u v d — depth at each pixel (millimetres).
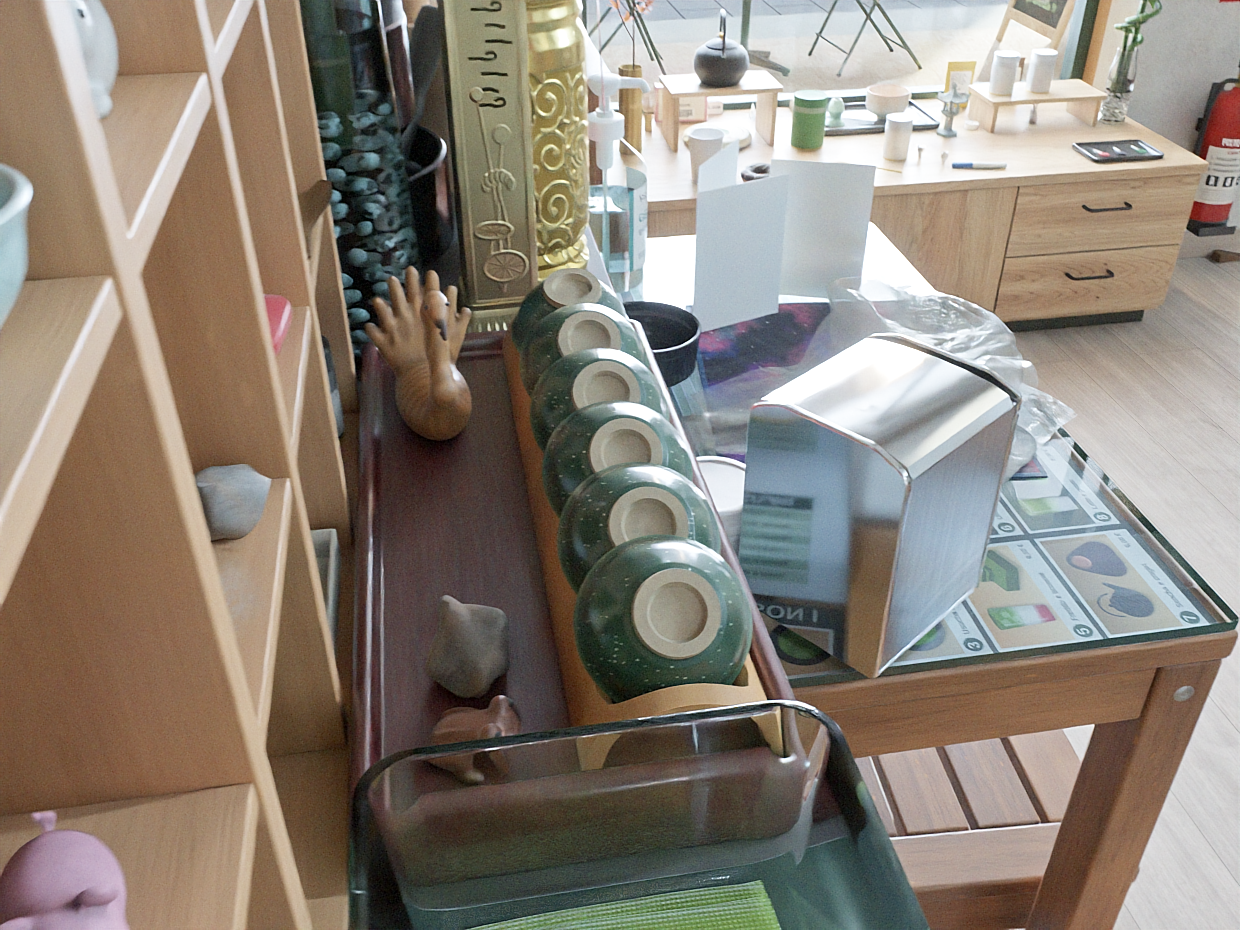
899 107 3178
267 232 398
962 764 986
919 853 910
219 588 216
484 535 466
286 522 311
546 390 467
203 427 311
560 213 690
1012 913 924
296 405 357
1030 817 940
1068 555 727
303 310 412
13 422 135
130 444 186
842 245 987
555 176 675
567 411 457
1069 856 810
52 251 166
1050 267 3049
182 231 280
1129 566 718
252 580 286
